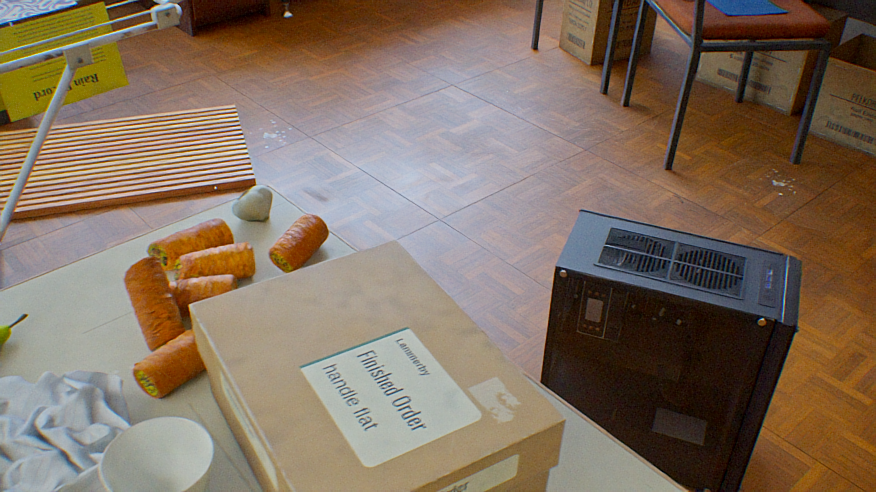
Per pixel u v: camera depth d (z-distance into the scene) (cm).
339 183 248.0
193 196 240.4
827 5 292.1
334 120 280.7
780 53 285.3
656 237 150.2
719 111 293.3
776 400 179.6
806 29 239.5
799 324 200.4
